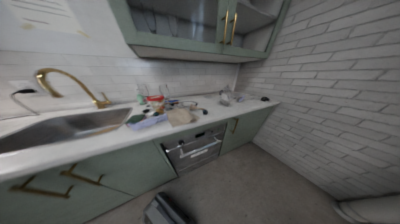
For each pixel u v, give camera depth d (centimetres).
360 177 55.5
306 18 55.7
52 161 24.7
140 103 68.4
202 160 82.6
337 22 47.5
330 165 65.4
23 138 38.5
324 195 69.7
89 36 49.0
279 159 98.3
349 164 57.8
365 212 51.1
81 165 31.7
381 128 45.6
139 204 66.0
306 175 80.4
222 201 67.0
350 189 60.5
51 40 44.8
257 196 69.6
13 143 35.7
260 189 73.8
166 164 56.8
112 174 40.9
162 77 75.9
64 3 41.1
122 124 42.0
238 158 101.1
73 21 44.5
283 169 89.0
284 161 94.1
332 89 55.0
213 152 83.1
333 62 52.0
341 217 59.0
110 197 50.4
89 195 42.1
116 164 38.6
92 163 33.2
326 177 69.2
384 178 48.8
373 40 41.4
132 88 70.8
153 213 49.9
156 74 72.7
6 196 26.8
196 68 84.4
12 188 22.9
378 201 47.8
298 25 59.3
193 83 91.9
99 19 47.4
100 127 62.2
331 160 64.2
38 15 40.0
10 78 45.2
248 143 122.8
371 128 47.9
